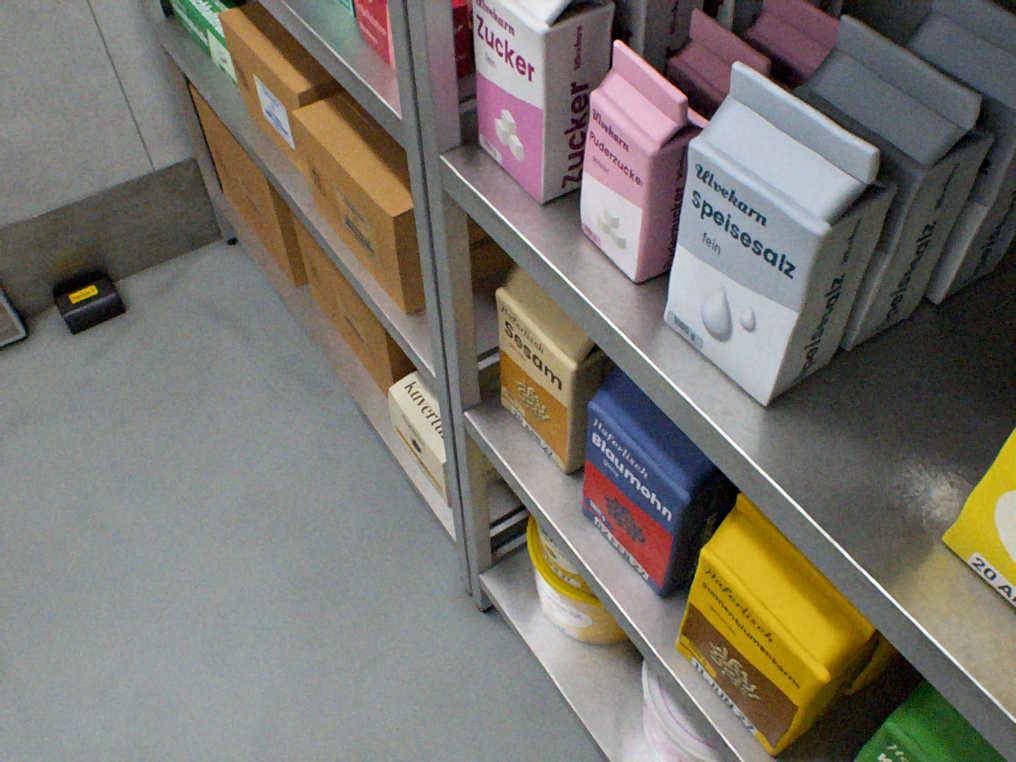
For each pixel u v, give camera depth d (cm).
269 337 209.3
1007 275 74.3
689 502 84.1
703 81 69.5
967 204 65.3
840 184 53.0
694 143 58.7
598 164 71.6
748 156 56.8
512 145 80.6
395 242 118.6
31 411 197.0
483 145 86.5
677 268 66.8
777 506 62.9
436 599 165.9
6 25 173.4
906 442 63.9
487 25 75.5
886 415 65.5
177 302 217.5
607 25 71.4
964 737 67.5
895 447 63.6
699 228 62.1
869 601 58.5
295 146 146.2
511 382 110.9
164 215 218.4
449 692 154.8
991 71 61.3
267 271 200.2
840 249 55.9
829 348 65.8
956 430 64.4
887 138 58.1
